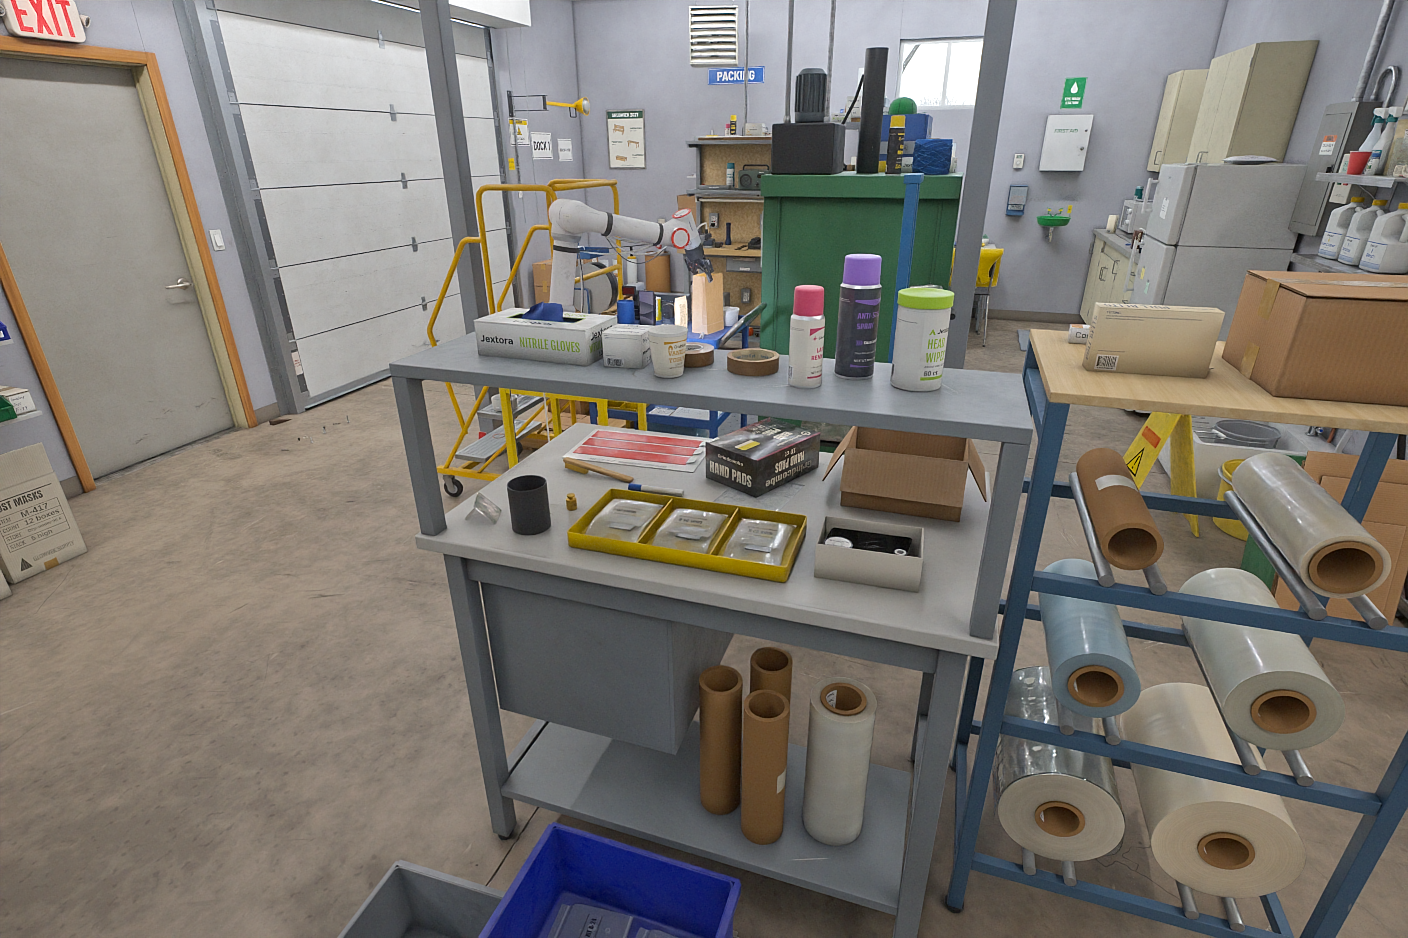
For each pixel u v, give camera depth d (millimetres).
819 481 1686
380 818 1897
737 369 1236
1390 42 3422
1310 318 1062
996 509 1053
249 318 4492
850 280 1152
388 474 3918
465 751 2107
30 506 2952
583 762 1824
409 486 3776
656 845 1819
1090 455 1543
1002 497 1043
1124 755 1363
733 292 6226
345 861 1782
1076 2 6169
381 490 3733
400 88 5345
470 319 3892
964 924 1629
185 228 4094
